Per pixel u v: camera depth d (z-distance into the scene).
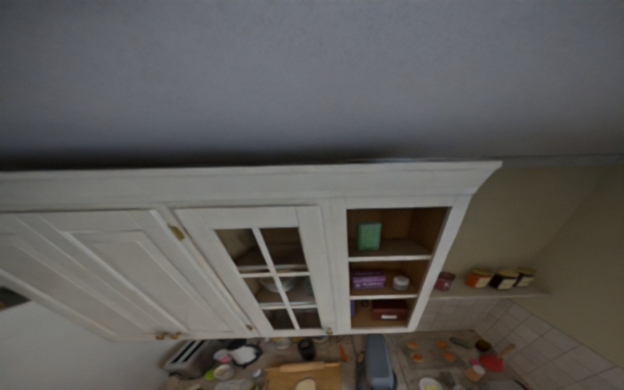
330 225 0.433
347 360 1.082
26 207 0.387
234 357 1.007
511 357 1.011
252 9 0.109
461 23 0.122
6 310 0.541
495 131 0.333
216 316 0.653
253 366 1.058
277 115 0.248
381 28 0.124
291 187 0.359
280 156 0.485
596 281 0.657
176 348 1.065
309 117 0.257
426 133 0.335
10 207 0.386
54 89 0.181
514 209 0.700
